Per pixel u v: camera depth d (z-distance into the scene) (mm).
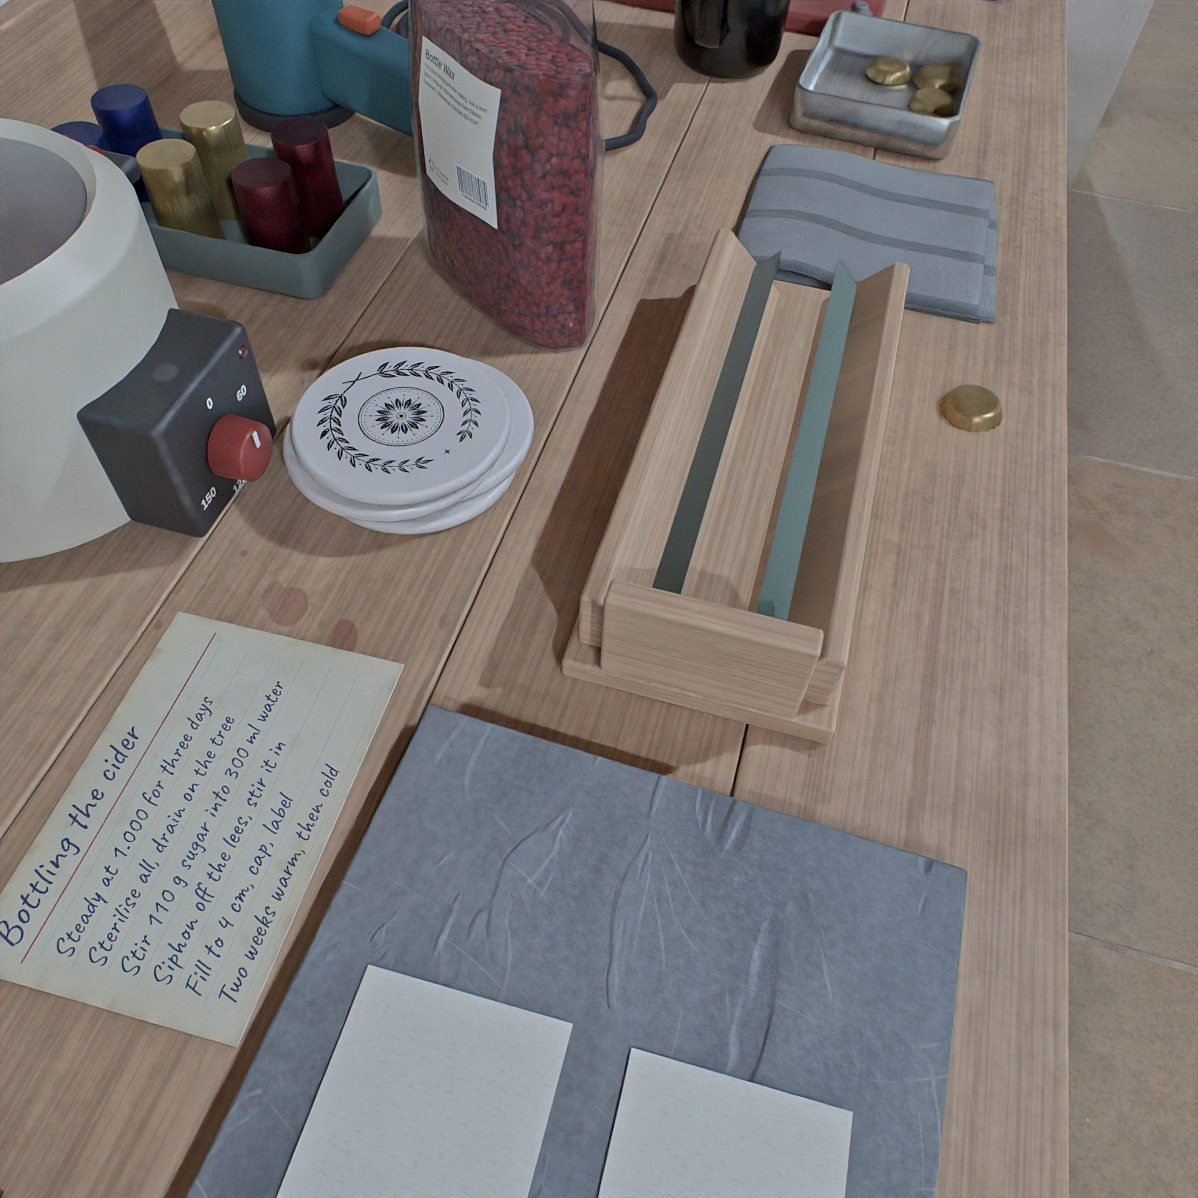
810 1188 292
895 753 394
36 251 366
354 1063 308
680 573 396
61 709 394
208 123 549
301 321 541
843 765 390
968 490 481
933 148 653
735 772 408
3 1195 295
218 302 549
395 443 443
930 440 501
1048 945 350
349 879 344
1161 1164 1107
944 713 405
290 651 412
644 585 401
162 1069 317
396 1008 318
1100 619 1560
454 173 483
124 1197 296
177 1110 310
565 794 366
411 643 418
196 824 365
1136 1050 1178
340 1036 312
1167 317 2029
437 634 421
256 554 444
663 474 430
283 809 370
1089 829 1346
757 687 376
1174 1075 1163
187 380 397
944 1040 318
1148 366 1934
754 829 360
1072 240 2184
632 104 694
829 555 404
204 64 709
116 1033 323
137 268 391
